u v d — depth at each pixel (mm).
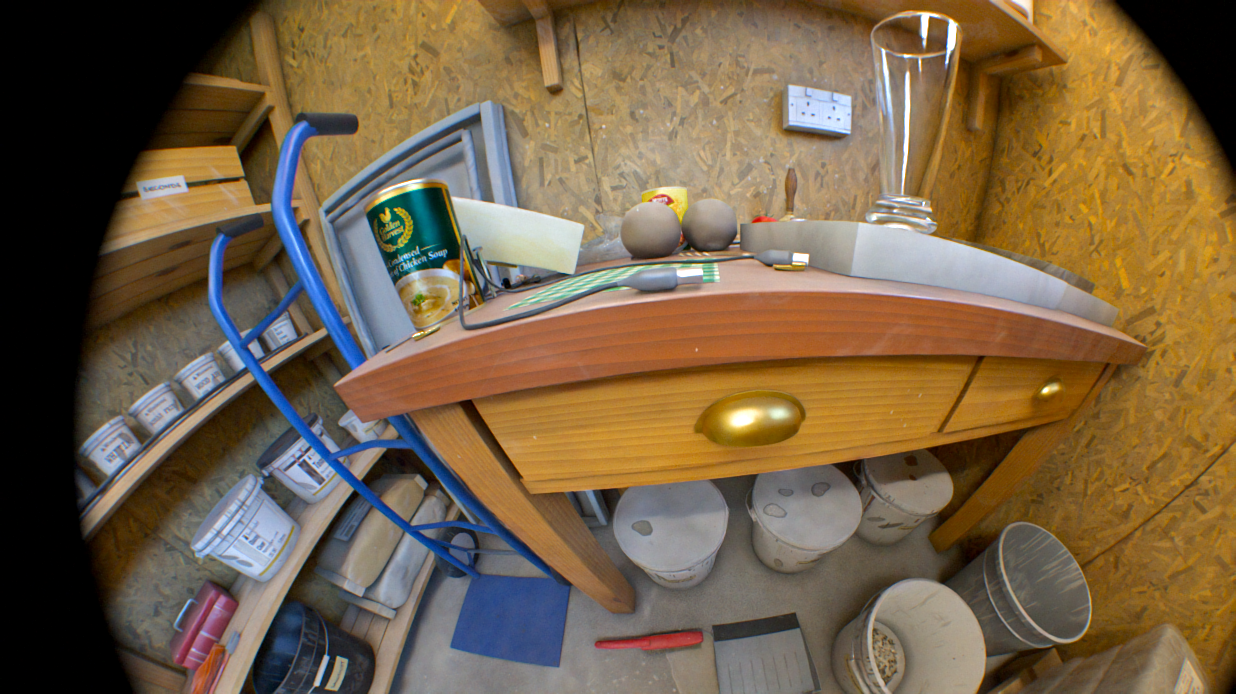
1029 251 328
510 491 275
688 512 638
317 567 430
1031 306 155
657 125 366
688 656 584
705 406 218
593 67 271
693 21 217
